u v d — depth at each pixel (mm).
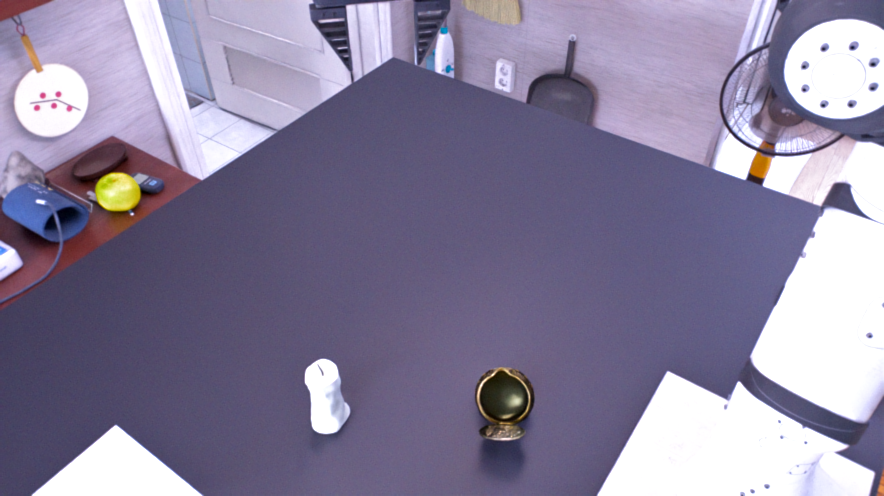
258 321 1156
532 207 1369
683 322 1148
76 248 1455
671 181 1428
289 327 1146
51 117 1595
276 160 1491
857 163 541
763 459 753
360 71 2671
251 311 1173
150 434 1000
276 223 1339
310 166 1474
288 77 2903
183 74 3367
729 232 1311
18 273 1401
